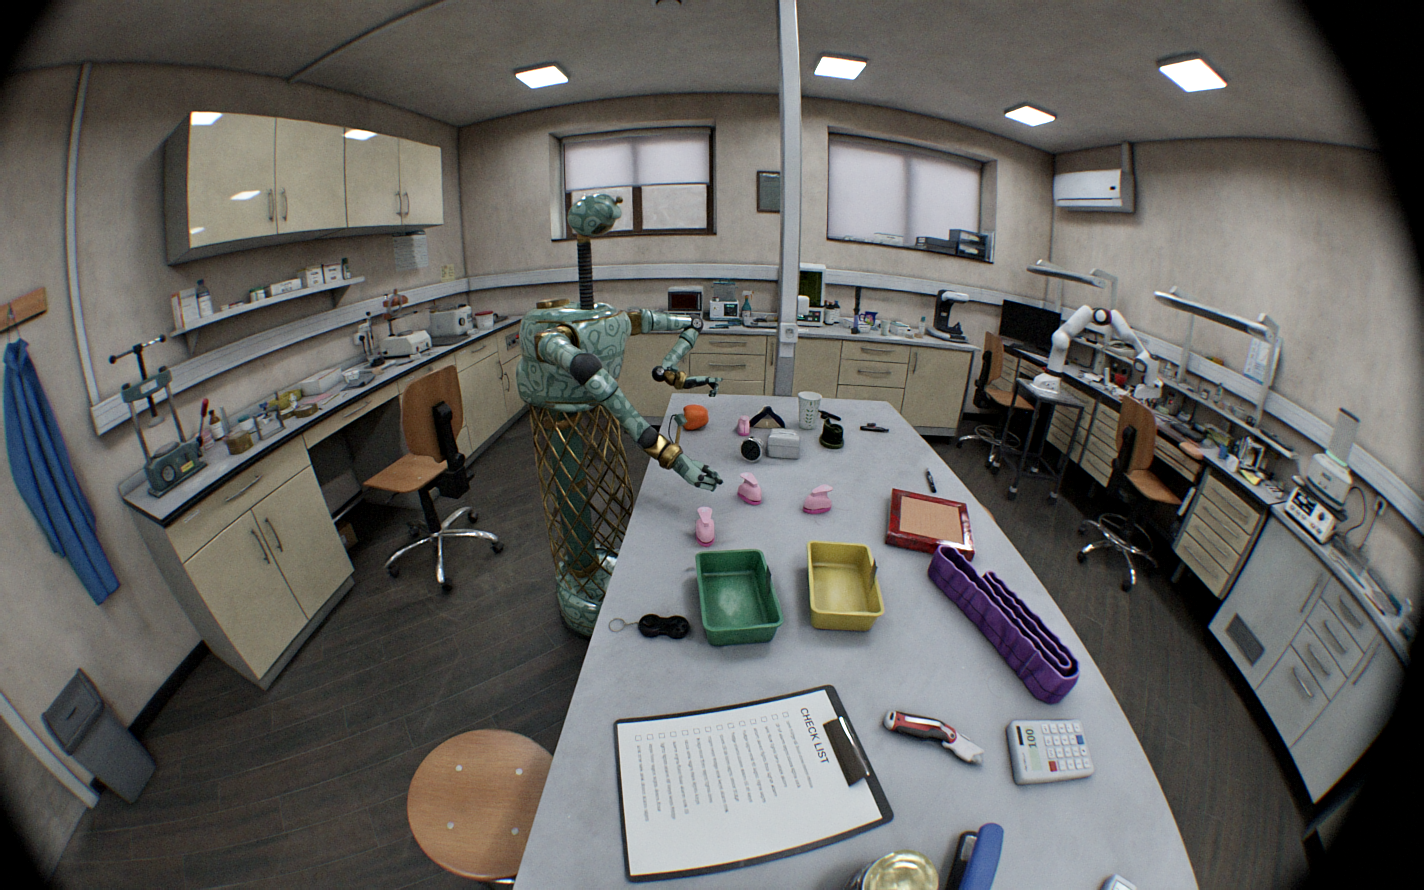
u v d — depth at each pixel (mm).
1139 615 1259
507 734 725
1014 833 281
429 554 2014
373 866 649
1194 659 885
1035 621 532
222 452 1150
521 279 3498
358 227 1879
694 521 953
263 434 1308
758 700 539
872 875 243
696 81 2526
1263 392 798
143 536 834
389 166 1979
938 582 711
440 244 3115
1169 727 703
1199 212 1085
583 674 587
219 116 772
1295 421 582
